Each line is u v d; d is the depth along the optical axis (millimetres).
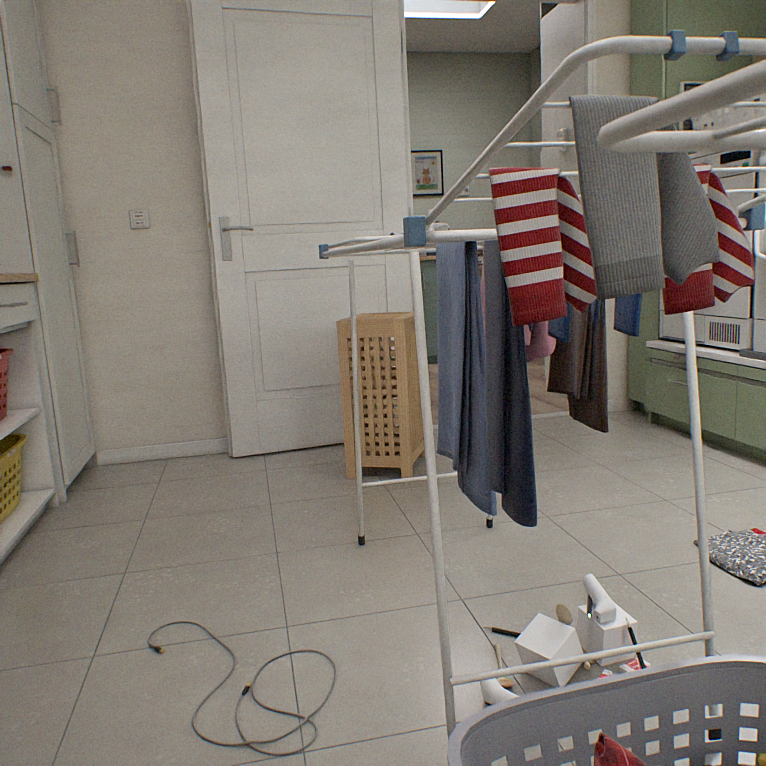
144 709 1370
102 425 3158
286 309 3136
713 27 3161
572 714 991
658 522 2170
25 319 2370
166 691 1426
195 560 2071
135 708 1375
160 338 3150
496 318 1096
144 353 3145
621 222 607
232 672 1482
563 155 3862
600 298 618
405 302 3308
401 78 3164
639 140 326
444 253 1359
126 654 1574
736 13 3173
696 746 1037
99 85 2930
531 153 6007
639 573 1835
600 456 2902
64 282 2893
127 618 1740
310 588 1852
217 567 2014
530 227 777
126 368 3139
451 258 1315
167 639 1630
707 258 647
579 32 3407
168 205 3065
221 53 2886
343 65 3051
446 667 1086
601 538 2073
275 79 2971
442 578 1082
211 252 3019
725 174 2774
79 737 1295
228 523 2361
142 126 2991
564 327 1051
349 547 2107
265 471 2945
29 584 1965
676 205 636
